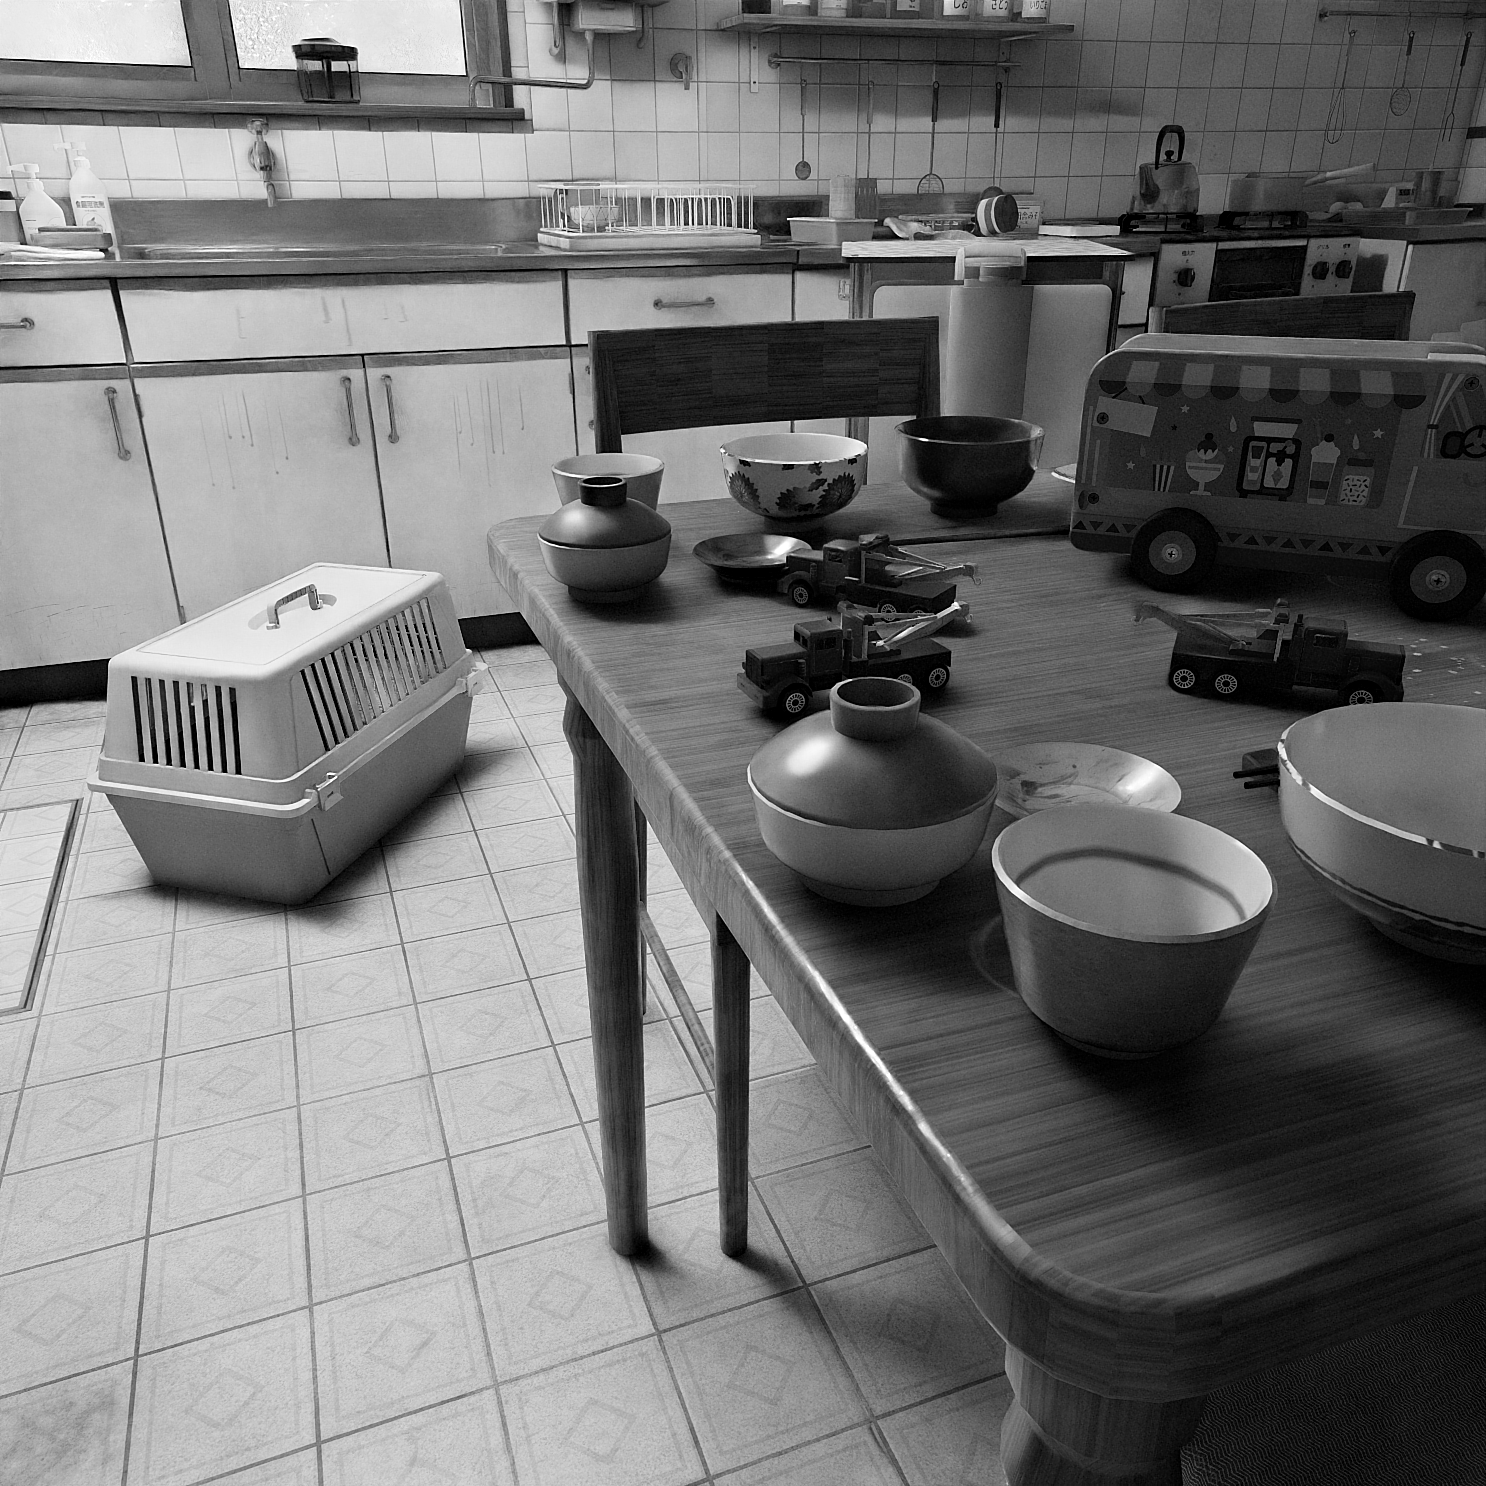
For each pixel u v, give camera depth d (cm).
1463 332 115.5
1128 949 35.2
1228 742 60.7
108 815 213.0
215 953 175.0
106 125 269.1
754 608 79.9
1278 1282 31.5
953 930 45.7
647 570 79.9
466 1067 152.2
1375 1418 59.3
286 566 260.1
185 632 188.6
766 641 74.2
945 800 44.5
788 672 63.5
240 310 239.5
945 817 44.2
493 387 260.9
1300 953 44.3
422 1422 109.4
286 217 284.8
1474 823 48.7
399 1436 108.3
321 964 172.3
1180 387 79.3
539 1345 116.3
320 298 243.4
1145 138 353.0
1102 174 352.5
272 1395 112.0
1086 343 182.3
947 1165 35.1
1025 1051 39.4
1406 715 49.3
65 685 259.9
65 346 231.9
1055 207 351.3
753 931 47.9
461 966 171.6
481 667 224.5
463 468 265.1
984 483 96.6
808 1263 124.7
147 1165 137.9
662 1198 132.6
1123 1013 36.7
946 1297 120.9
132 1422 110.0
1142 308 307.9
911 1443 107.3
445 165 293.4
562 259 255.0
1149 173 312.6
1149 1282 31.3
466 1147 139.7
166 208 276.4
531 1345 116.3
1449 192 394.8
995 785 46.6
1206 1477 57.2
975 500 98.0
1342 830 41.5
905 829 43.8
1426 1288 33.5
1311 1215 33.3
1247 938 35.8
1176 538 81.0
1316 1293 31.8
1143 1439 39.5
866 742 45.8
